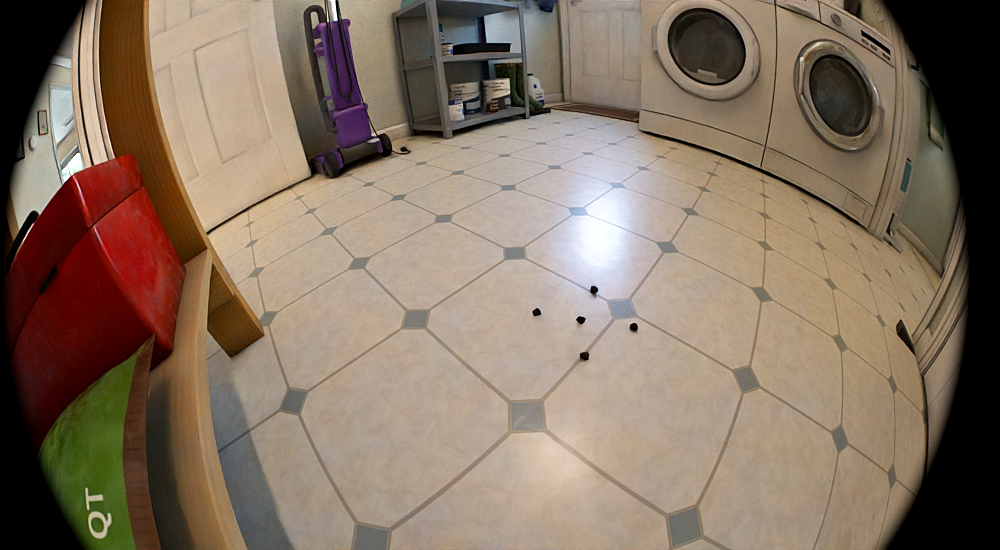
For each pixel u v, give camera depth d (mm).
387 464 282
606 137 1250
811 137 636
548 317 436
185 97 602
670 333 382
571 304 452
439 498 251
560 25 1905
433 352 405
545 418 315
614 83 1926
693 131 1118
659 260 514
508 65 1617
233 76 722
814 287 388
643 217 642
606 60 1853
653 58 1049
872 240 480
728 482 203
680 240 560
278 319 479
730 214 640
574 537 206
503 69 1645
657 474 239
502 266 541
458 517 234
